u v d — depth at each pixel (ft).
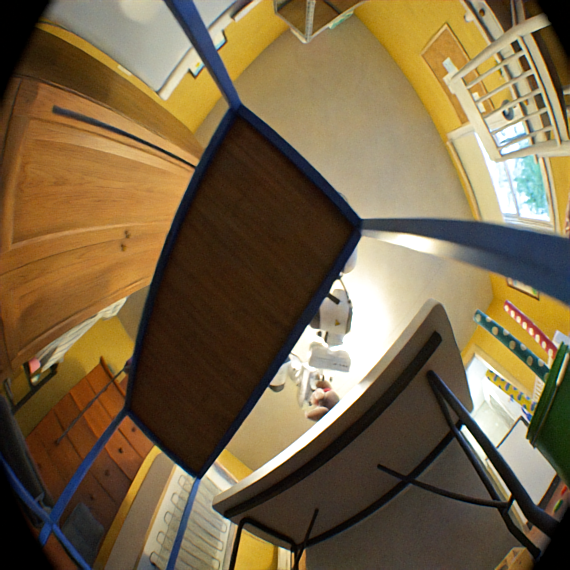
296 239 1.597
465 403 1.867
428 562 1.034
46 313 1.224
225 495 2.179
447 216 5.835
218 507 2.196
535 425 0.627
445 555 0.928
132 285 3.788
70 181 1.044
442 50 2.888
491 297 6.521
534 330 1.152
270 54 4.795
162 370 1.835
